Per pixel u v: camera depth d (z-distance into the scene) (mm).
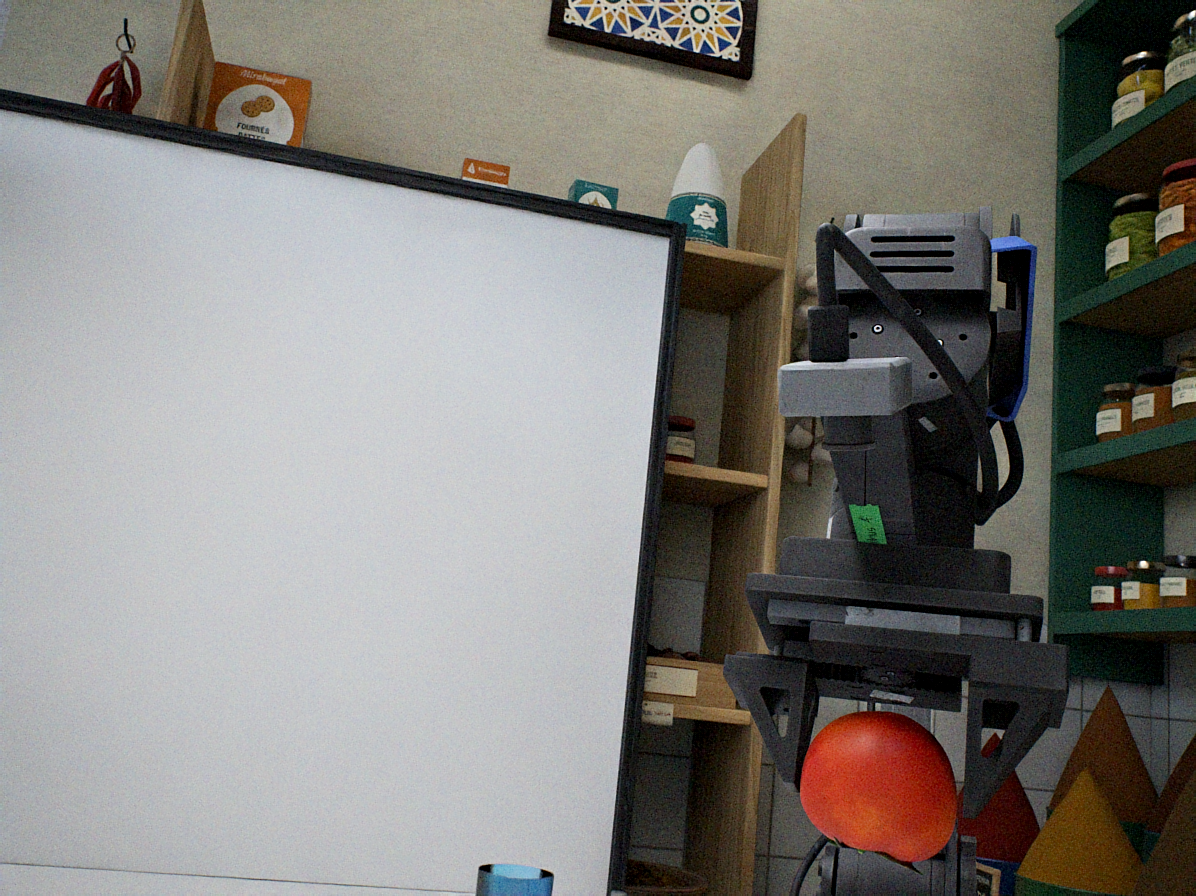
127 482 1416
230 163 1520
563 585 1522
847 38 2235
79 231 1457
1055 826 1585
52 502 1391
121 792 1351
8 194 1445
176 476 1431
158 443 1433
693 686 1673
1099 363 2184
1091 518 2117
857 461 393
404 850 1414
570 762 1481
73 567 1383
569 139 2058
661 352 1597
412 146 1986
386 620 1459
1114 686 2105
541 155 2039
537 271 1595
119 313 1450
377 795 1418
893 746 388
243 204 1514
